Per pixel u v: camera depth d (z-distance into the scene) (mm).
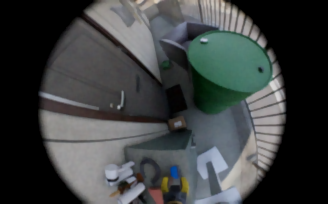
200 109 1036
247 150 546
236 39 241
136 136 523
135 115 604
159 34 2320
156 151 278
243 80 219
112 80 463
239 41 230
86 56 275
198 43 382
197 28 659
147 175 266
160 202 177
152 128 744
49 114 92
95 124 280
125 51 646
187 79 1286
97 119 297
